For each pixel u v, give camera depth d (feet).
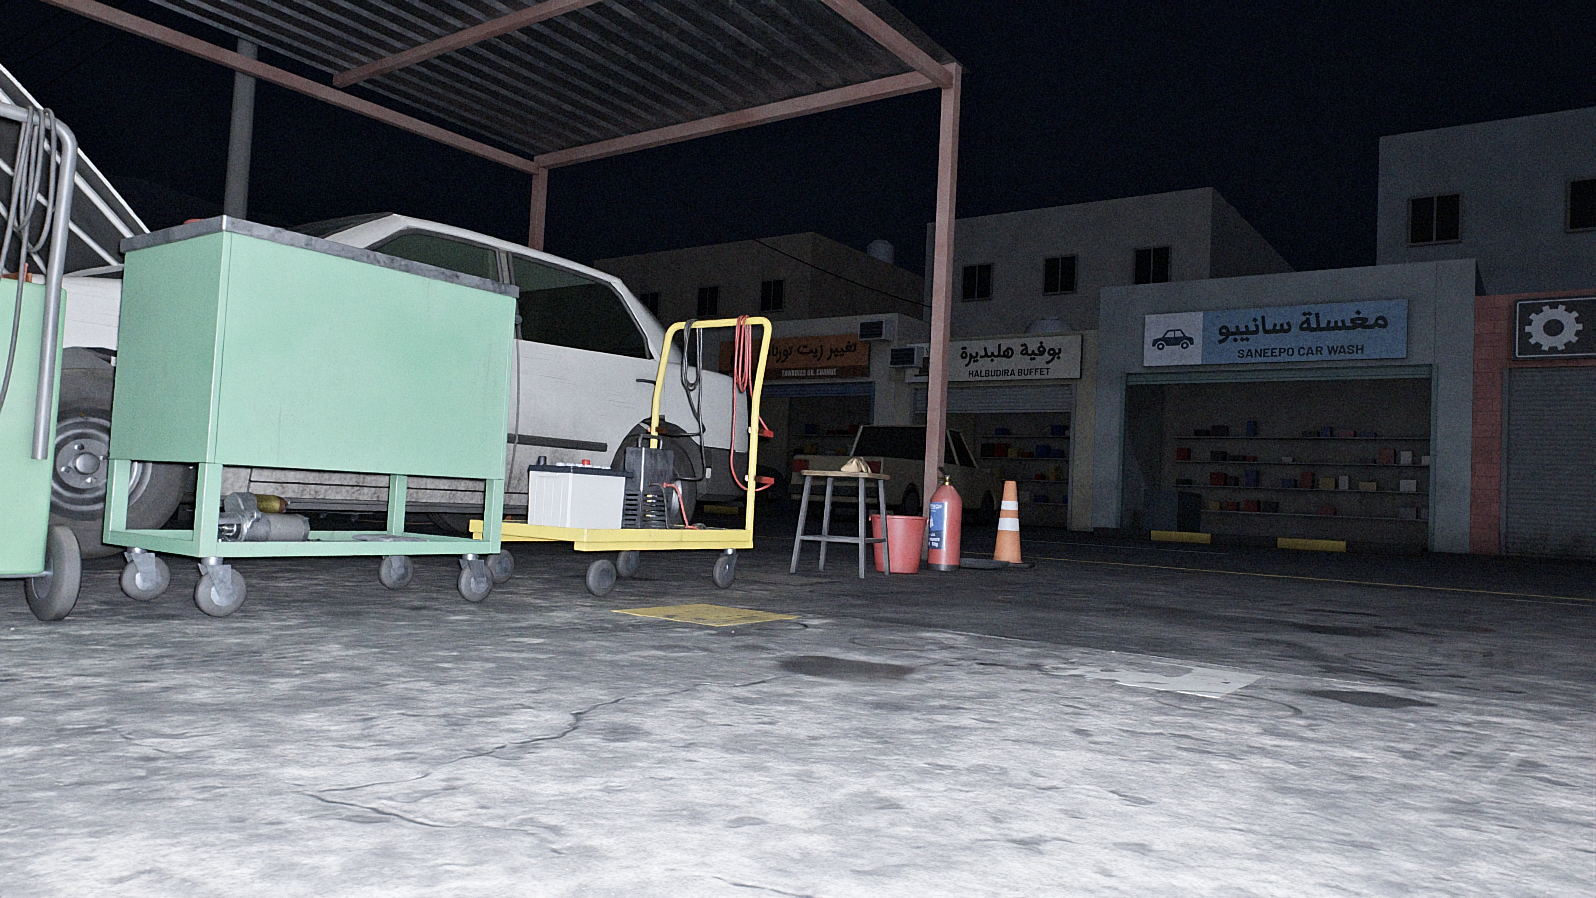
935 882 2.715
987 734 4.540
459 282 8.299
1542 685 6.896
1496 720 5.525
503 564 10.363
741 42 19.633
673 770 3.695
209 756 3.554
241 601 7.103
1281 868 2.965
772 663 6.224
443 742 3.927
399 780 3.406
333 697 4.625
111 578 9.057
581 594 9.766
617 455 17.084
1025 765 4.010
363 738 3.930
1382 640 9.256
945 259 19.630
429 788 3.333
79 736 3.727
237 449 6.945
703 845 2.916
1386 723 5.261
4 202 12.761
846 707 4.986
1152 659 7.224
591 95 22.615
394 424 7.876
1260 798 3.713
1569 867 3.116
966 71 20.276
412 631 6.747
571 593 9.788
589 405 16.141
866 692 5.422
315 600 8.269
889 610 9.692
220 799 3.092
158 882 2.453
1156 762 4.173
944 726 4.647
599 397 16.322
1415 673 7.184
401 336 7.913
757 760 3.892
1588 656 8.803
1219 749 4.479
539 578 11.259
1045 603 11.313
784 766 3.830
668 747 4.021
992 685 5.842
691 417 18.134
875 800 3.448
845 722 4.638
